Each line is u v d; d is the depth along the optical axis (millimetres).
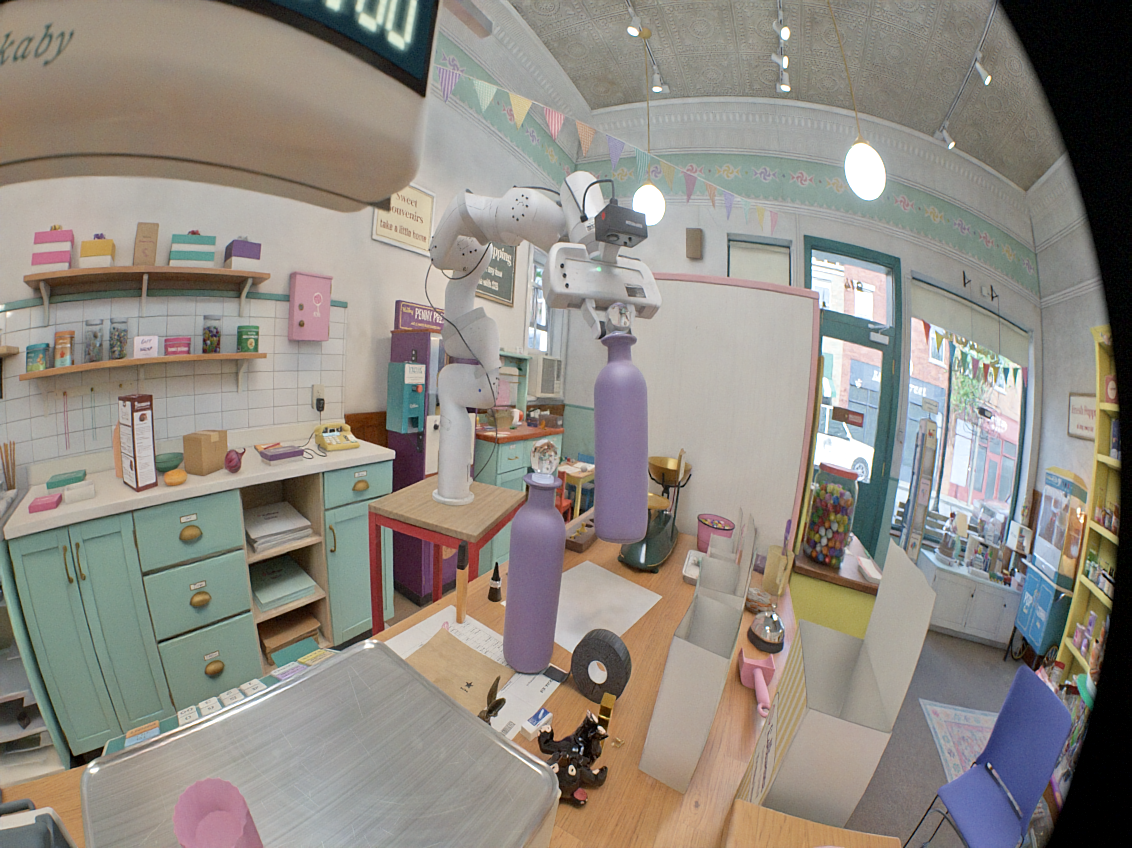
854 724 156
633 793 348
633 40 2353
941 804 575
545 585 502
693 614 426
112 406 1113
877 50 1026
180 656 1115
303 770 223
